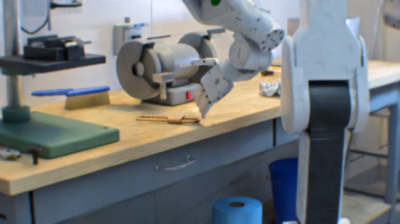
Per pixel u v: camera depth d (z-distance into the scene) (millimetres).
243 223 2631
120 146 1826
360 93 1889
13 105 1942
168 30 2786
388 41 4218
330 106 1891
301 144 2001
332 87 1908
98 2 2493
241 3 1652
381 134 4354
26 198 1660
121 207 2715
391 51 4218
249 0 1747
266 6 3262
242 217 2626
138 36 2552
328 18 1885
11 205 1646
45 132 1829
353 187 3711
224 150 2218
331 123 1916
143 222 2820
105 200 1857
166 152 2015
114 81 2603
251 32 1786
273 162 3120
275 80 2783
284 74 1949
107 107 2305
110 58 2573
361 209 3233
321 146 1937
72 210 1773
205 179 3084
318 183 1967
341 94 1899
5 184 1559
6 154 1691
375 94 2976
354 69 1904
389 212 3295
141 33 2595
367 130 4218
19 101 1946
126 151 1814
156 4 2715
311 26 1883
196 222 3077
